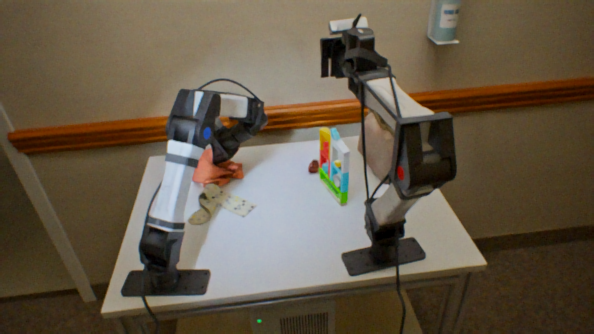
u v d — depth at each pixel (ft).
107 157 5.028
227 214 3.863
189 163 3.037
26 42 4.185
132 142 4.914
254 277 3.238
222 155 4.124
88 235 5.669
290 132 5.133
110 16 4.141
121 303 3.091
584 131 5.669
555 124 5.544
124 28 4.220
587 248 6.781
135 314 3.088
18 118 4.621
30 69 4.338
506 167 5.868
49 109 4.605
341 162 3.626
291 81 4.757
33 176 5.006
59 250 5.702
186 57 4.460
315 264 3.320
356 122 5.132
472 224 6.440
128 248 3.556
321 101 4.936
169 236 2.954
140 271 3.294
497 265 6.573
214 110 3.131
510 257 6.696
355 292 3.304
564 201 6.393
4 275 6.848
